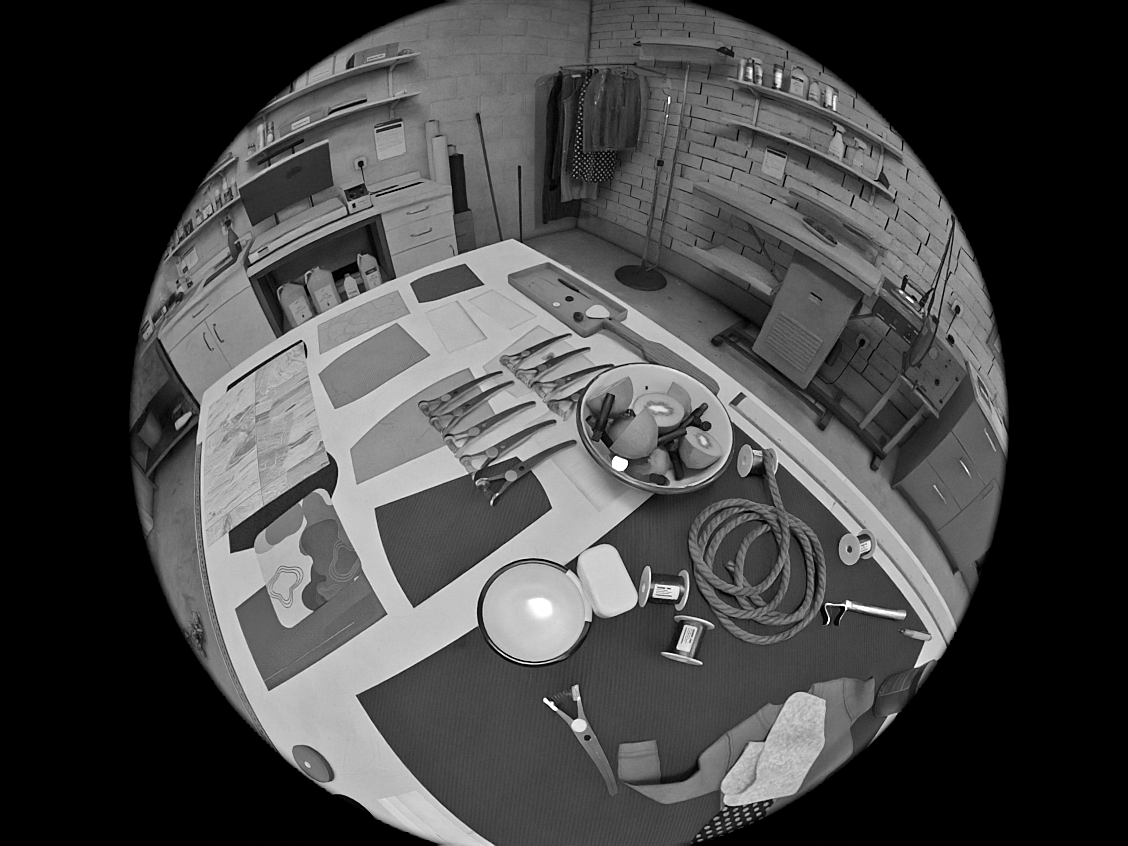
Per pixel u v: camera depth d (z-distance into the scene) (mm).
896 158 720
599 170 2257
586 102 1659
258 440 427
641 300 2339
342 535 352
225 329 1214
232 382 512
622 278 2488
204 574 264
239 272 1106
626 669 286
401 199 1536
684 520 392
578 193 2498
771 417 494
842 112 811
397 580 329
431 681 264
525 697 265
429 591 326
